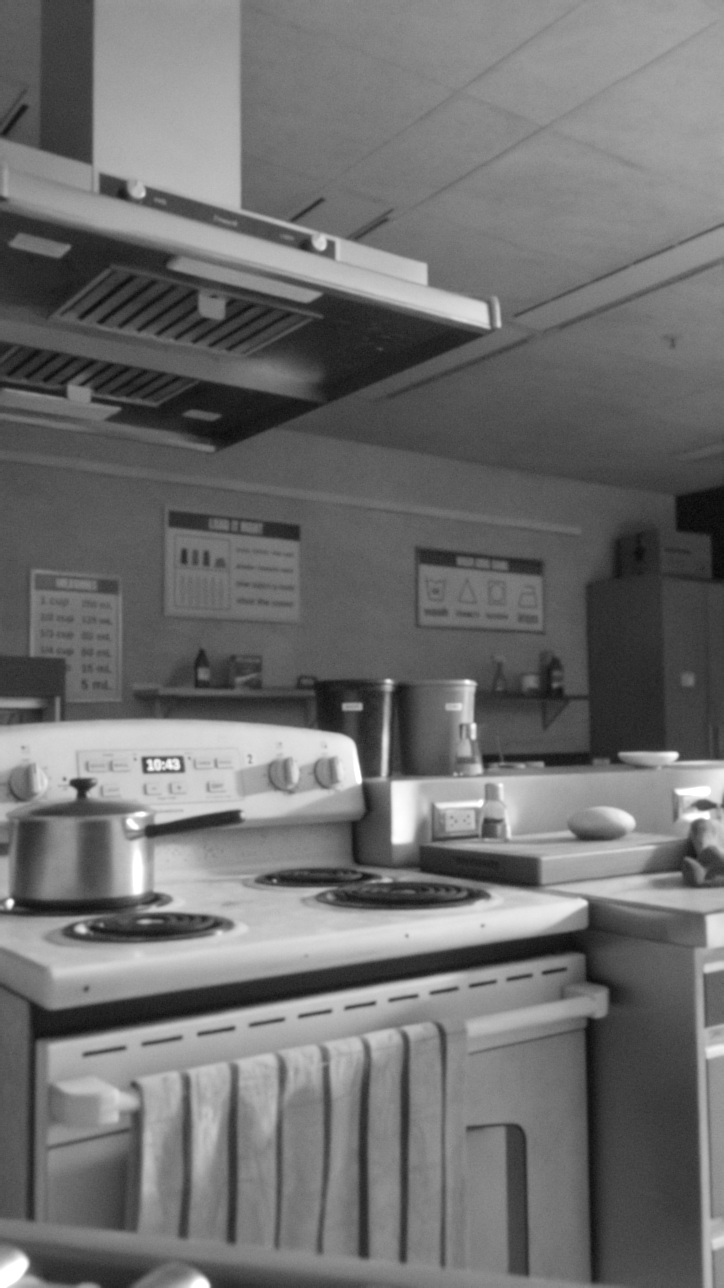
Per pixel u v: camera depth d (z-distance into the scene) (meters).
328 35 2.634
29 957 1.172
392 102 2.916
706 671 6.959
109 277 1.620
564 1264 1.495
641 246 3.797
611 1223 1.511
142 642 5.478
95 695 5.311
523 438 6.263
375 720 2.109
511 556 6.895
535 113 2.974
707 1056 1.424
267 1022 1.271
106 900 1.469
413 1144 1.279
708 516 7.610
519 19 2.582
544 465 6.902
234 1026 1.239
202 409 2.277
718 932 1.418
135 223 1.412
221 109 1.897
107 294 1.694
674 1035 1.438
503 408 5.680
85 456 5.372
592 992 1.479
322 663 6.071
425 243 3.757
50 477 5.266
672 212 3.550
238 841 1.877
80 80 1.812
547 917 1.504
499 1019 1.378
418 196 3.428
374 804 1.972
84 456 5.369
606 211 3.539
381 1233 1.248
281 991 1.308
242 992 1.279
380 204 3.478
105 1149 1.147
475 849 1.811
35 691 2.966
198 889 1.692
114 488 5.446
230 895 1.626
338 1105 1.228
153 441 2.404
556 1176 1.497
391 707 2.141
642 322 4.503
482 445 6.407
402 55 2.714
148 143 1.815
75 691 5.256
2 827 1.608
